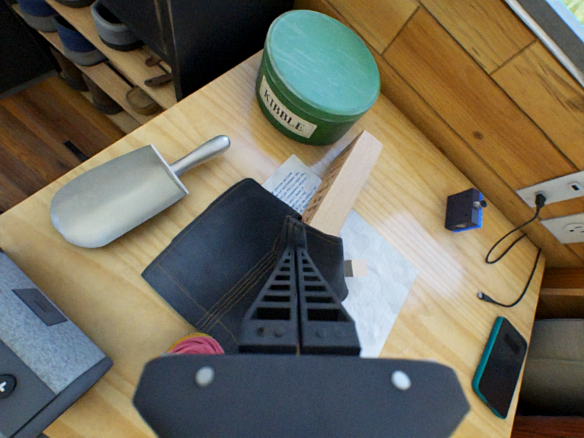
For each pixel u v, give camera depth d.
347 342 0.104
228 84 0.375
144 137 0.312
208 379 0.084
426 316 0.382
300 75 0.316
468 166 0.493
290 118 0.345
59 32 0.575
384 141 0.455
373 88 0.357
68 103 0.845
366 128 0.449
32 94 0.815
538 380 0.459
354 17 0.428
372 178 0.421
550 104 0.354
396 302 0.370
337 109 0.321
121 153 0.298
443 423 0.078
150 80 0.477
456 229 0.439
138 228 0.282
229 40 0.396
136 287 0.266
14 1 0.627
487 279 0.449
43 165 0.772
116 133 0.871
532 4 0.312
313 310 0.121
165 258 0.280
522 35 0.323
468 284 0.430
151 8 0.291
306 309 0.119
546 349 0.434
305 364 0.091
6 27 0.686
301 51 0.328
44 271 0.244
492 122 0.414
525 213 0.490
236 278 0.291
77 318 0.243
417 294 0.388
